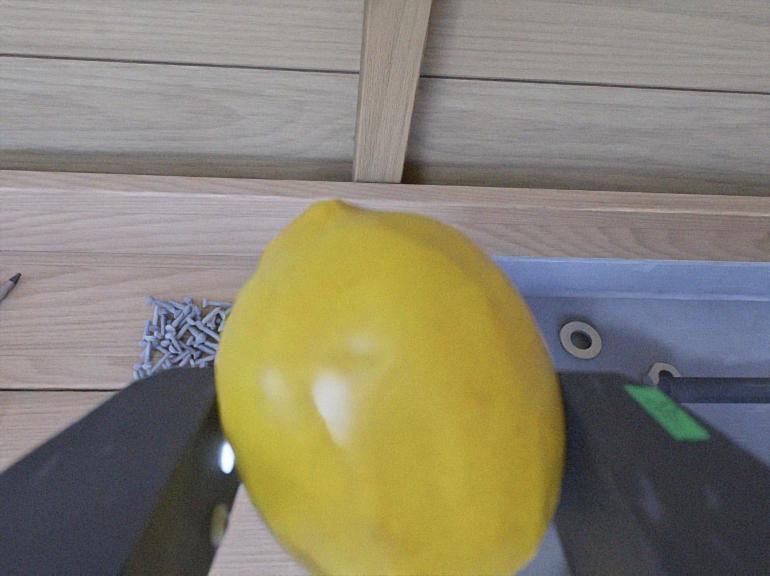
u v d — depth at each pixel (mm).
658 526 65
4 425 360
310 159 433
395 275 75
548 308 338
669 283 339
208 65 363
